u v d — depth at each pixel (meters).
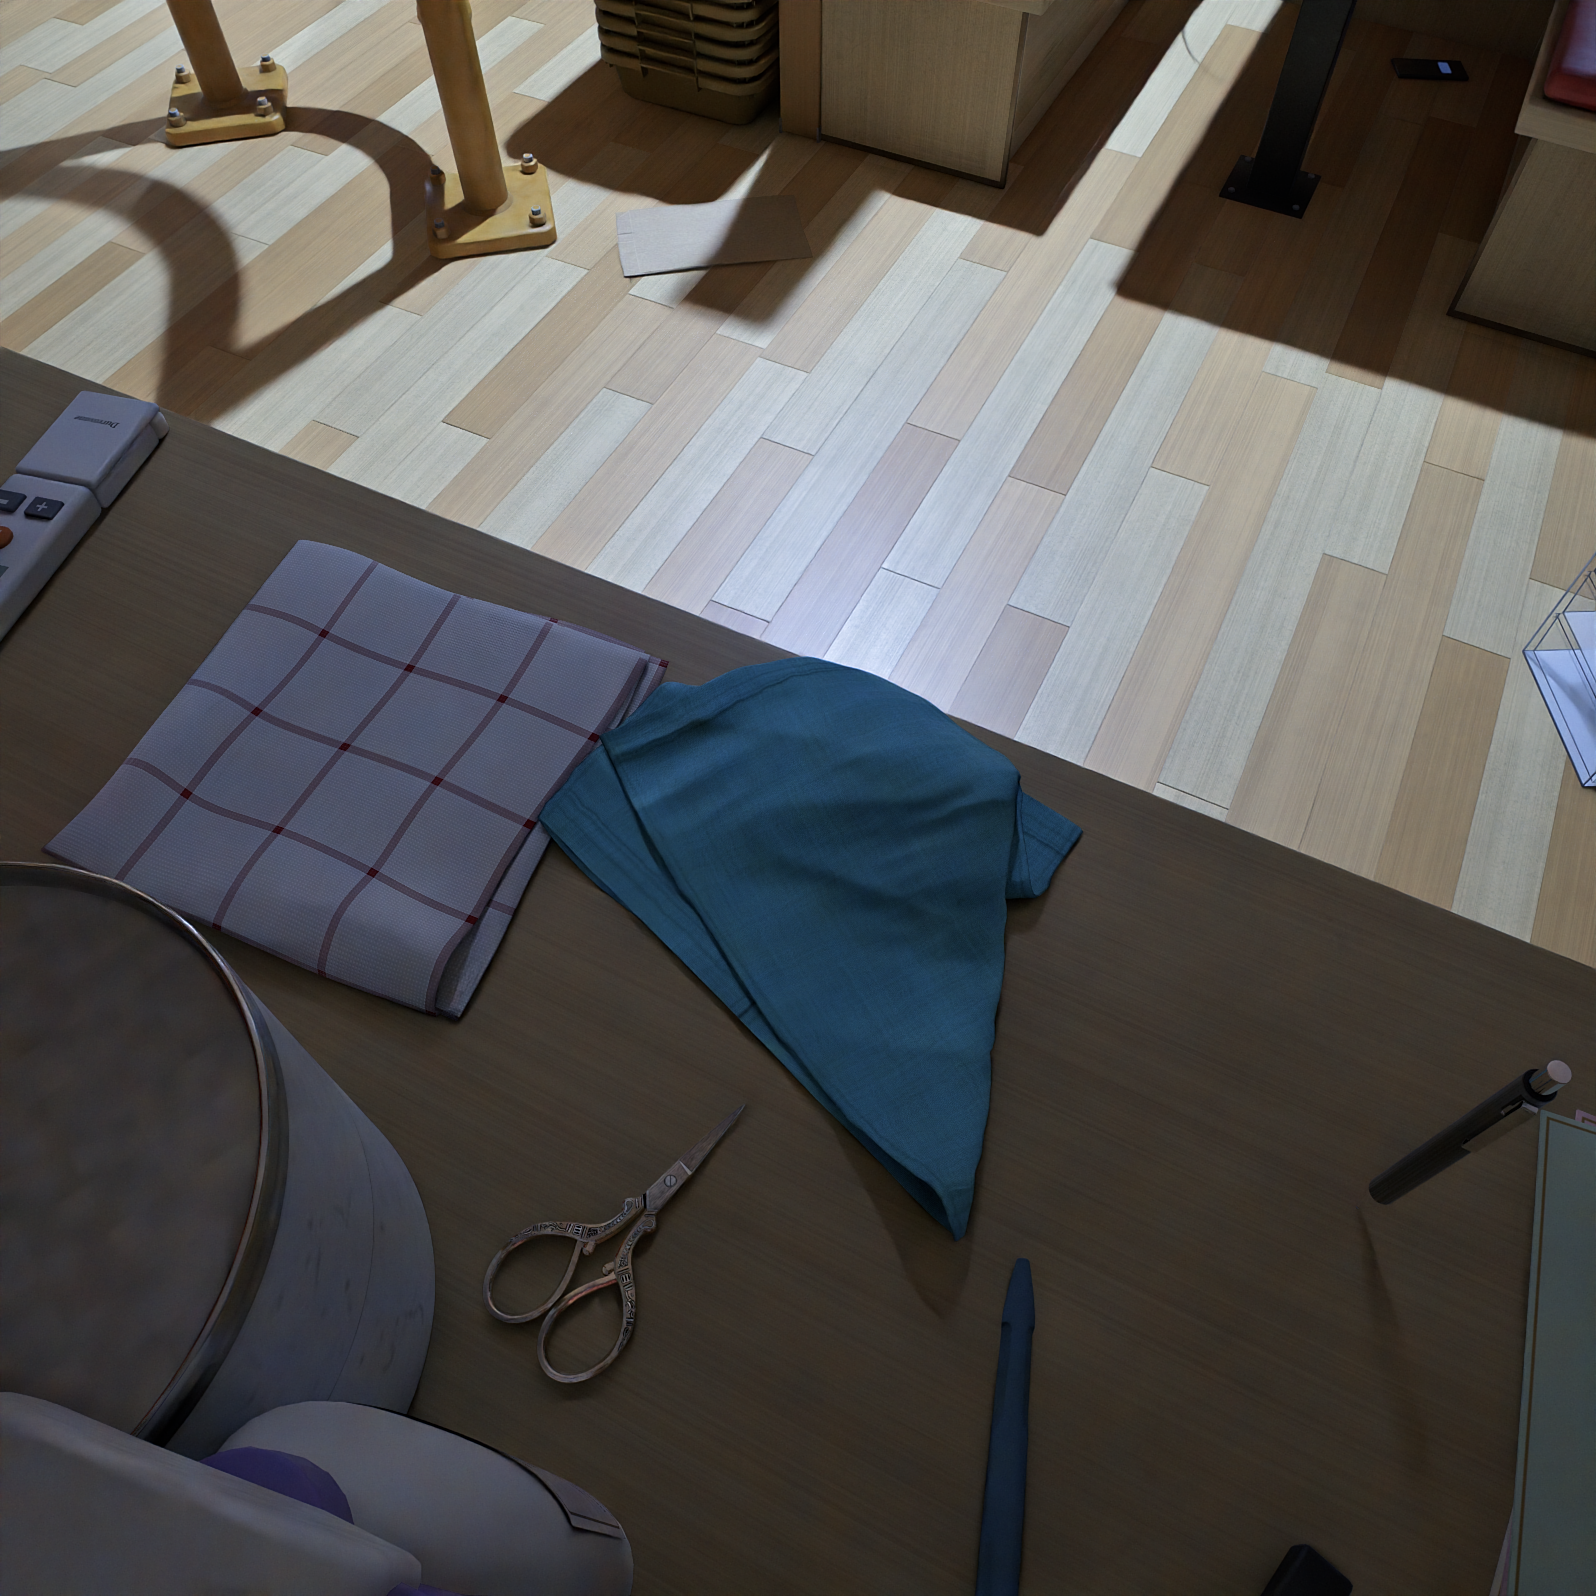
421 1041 0.479
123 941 0.334
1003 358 2.058
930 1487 0.396
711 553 1.817
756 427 1.965
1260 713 1.658
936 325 2.105
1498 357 2.065
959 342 2.080
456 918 0.498
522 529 1.844
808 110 2.372
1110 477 1.904
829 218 2.277
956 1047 0.465
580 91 2.526
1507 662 1.706
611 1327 0.422
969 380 2.027
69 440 0.638
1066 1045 0.478
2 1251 0.289
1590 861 1.533
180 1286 0.285
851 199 2.310
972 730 0.559
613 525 1.848
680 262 2.192
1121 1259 0.434
